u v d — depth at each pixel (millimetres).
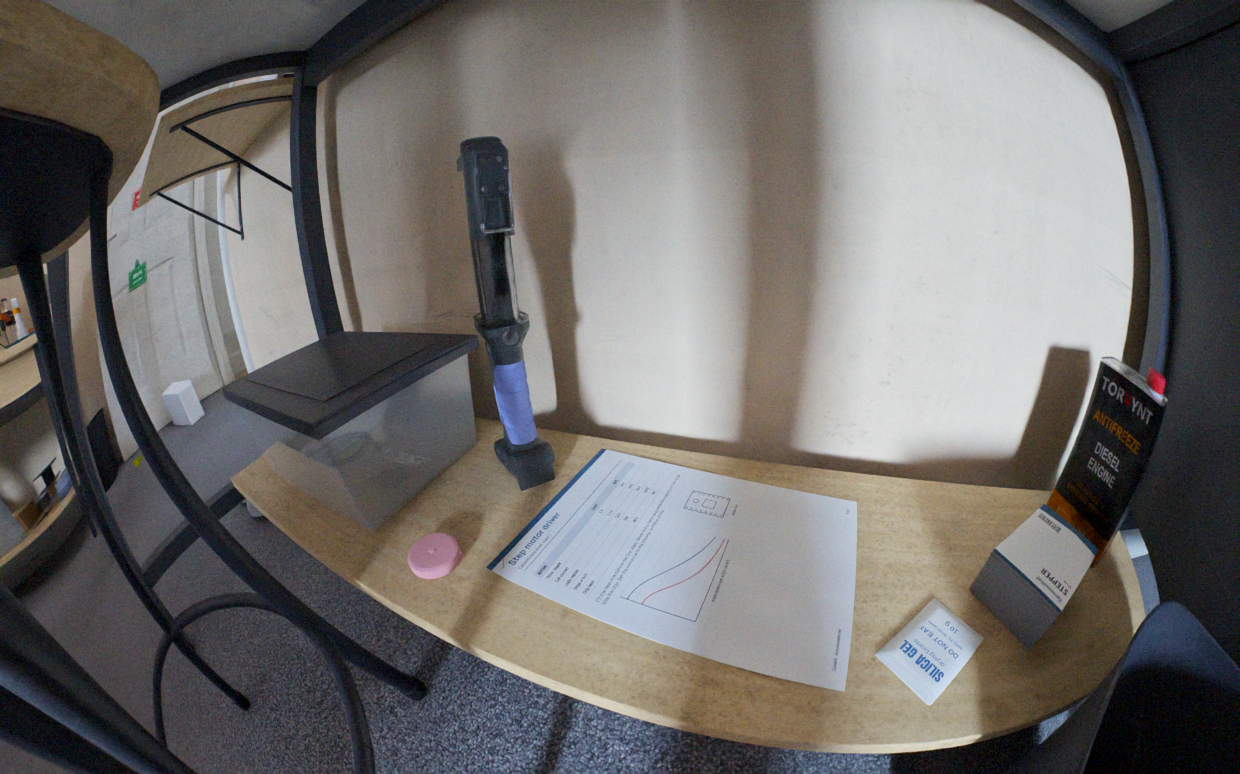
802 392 460
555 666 240
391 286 599
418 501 400
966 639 211
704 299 451
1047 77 174
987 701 161
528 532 361
